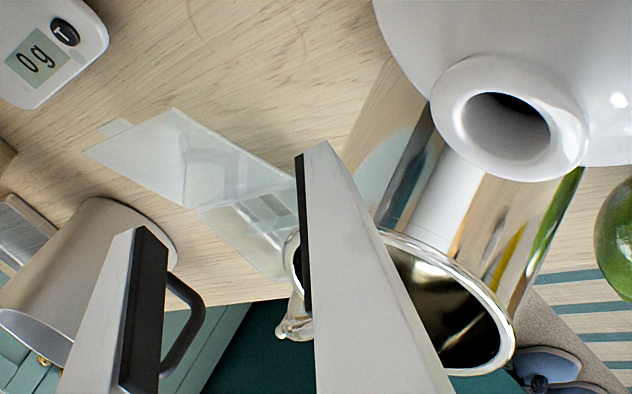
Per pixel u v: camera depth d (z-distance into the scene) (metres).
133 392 0.129
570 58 0.159
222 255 0.639
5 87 0.546
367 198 0.283
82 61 0.479
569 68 0.159
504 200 0.284
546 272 1.866
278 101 0.457
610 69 0.162
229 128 0.499
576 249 0.439
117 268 0.144
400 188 0.281
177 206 0.609
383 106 0.311
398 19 0.189
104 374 0.128
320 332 0.112
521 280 0.288
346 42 0.397
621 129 0.177
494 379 1.986
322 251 0.122
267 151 0.500
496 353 0.294
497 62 0.156
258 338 2.155
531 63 0.155
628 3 0.155
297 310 0.366
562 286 1.880
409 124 0.296
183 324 2.100
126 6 0.452
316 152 0.138
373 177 0.288
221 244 0.625
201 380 2.097
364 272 0.115
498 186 0.284
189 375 2.079
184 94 0.493
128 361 0.129
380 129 0.302
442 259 0.264
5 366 1.812
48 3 0.450
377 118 0.308
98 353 0.132
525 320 2.065
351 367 0.106
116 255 0.147
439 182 0.280
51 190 0.690
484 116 0.177
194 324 0.639
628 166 0.377
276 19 0.406
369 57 0.398
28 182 0.699
